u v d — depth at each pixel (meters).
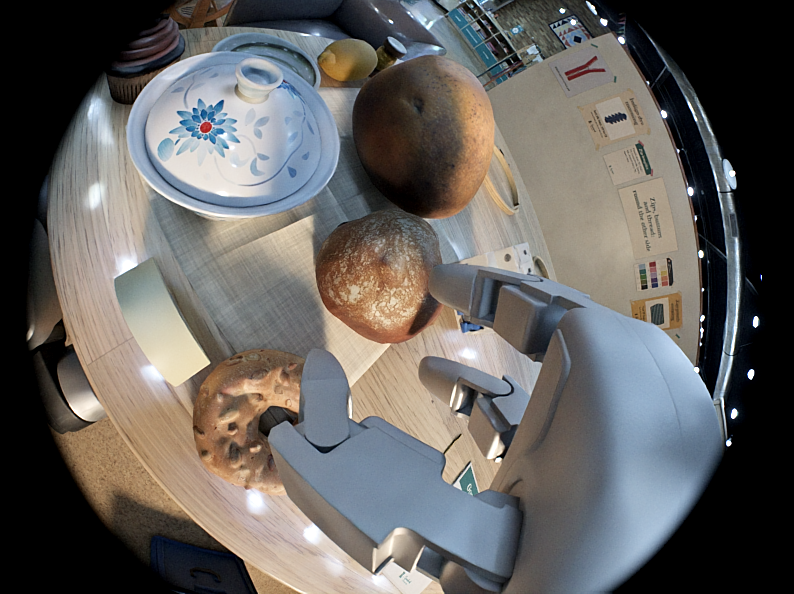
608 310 0.063
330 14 0.719
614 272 1.445
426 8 3.284
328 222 0.184
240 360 0.112
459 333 0.271
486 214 0.372
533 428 0.051
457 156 0.151
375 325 0.154
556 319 0.080
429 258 0.154
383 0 0.684
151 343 0.065
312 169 0.107
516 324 0.086
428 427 0.219
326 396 0.066
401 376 0.208
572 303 0.070
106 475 0.383
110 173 0.084
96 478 0.345
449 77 0.130
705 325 4.312
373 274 0.142
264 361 0.119
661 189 0.997
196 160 0.067
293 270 0.161
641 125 0.909
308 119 0.097
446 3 4.010
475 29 3.884
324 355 0.091
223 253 0.132
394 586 0.156
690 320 1.098
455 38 3.739
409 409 0.208
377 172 0.171
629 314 1.458
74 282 0.069
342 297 0.147
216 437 0.092
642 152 0.990
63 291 0.063
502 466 0.072
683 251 1.023
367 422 0.061
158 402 0.095
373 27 0.765
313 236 0.174
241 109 0.070
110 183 0.084
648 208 1.112
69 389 0.113
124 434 0.077
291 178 0.096
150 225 0.103
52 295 0.106
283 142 0.085
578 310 0.056
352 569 0.139
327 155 0.114
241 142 0.073
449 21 4.093
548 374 0.053
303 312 0.161
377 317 0.151
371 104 0.145
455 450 0.240
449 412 0.242
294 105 0.088
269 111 0.077
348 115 0.214
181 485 0.090
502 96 1.413
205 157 0.068
